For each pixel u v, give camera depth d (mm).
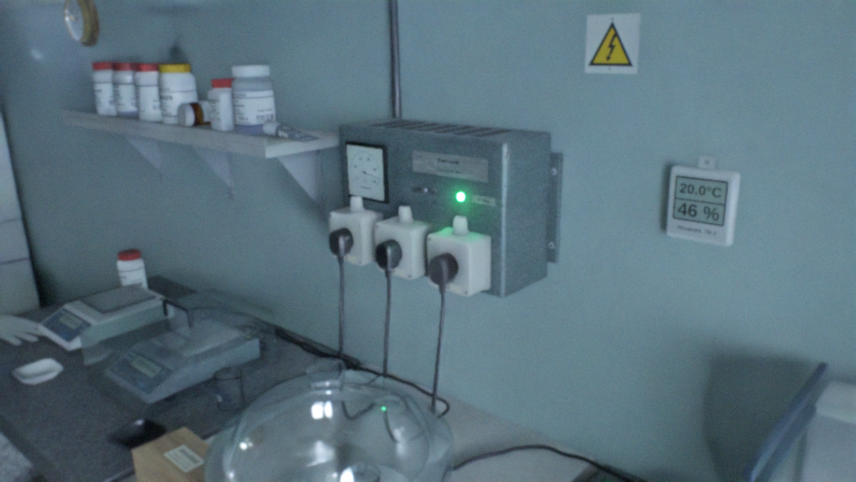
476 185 1026
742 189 901
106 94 1769
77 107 2222
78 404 1361
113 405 1355
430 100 1222
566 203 1084
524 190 1033
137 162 2031
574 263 1100
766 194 883
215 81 1431
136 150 2018
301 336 1649
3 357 1570
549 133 1060
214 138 1346
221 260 1839
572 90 1031
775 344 919
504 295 1044
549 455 1168
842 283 848
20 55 2440
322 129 1437
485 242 1022
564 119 1052
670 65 926
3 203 2682
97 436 1250
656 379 1051
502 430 1244
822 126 823
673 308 1005
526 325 1195
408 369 1432
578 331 1126
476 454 1174
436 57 1190
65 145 2359
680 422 1041
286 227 1605
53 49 2241
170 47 1760
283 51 1462
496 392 1280
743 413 971
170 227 1988
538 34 1048
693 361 1003
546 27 1036
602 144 1019
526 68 1075
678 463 1059
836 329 865
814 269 865
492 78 1122
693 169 920
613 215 1035
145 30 1823
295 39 1427
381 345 1473
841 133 811
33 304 2831
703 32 888
